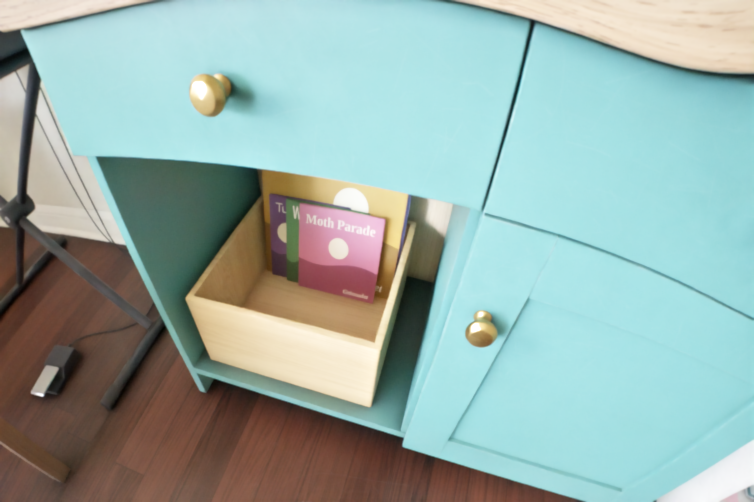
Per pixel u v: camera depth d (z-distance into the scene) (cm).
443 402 53.1
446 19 19.3
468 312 38.7
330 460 75.8
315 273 82.7
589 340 36.3
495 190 27.6
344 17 21.1
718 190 19.2
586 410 44.8
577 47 17.4
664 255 25.2
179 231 60.1
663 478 48.3
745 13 12.8
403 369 75.4
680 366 33.4
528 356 41.5
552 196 26.1
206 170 62.1
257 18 22.5
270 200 76.1
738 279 22.9
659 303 28.7
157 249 56.1
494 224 30.0
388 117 26.0
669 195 21.5
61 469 71.5
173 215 57.4
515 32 18.3
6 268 111.9
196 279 69.0
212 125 30.8
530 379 44.3
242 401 83.1
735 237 20.8
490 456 60.7
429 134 26.0
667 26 13.6
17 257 89.1
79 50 26.6
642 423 42.5
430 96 23.8
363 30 21.5
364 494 72.1
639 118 18.8
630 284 28.8
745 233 20.2
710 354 29.6
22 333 95.3
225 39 24.2
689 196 20.7
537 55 18.9
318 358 63.7
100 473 74.1
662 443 43.7
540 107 21.5
